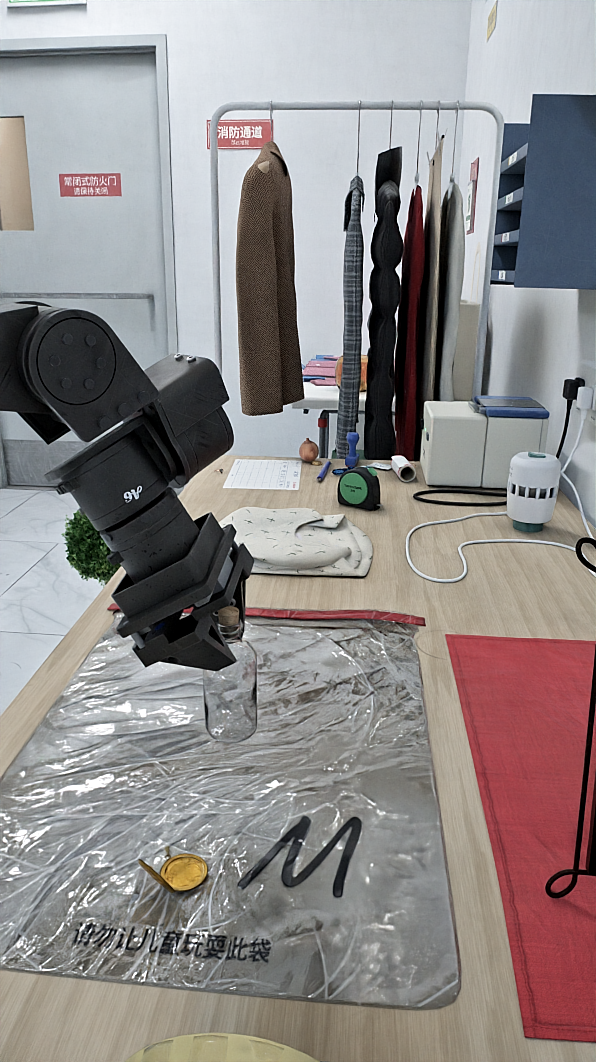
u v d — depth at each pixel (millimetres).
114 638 787
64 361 397
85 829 518
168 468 480
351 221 1560
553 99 1052
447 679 717
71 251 3461
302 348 3473
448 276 1593
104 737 621
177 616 488
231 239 3330
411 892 469
